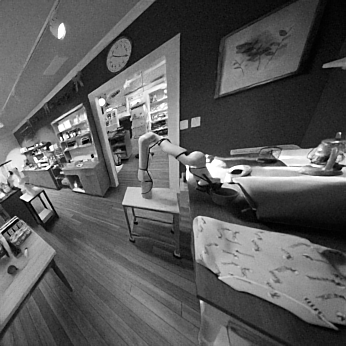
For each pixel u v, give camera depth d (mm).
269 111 1044
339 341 321
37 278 906
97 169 2280
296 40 838
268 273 447
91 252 1595
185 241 1290
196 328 829
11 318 820
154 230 1520
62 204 2940
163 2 1107
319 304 363
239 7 908
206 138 1379
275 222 552
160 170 2571
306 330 348
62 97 2392
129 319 978
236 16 931
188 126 1425
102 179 2430
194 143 1468
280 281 423
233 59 1023
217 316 503
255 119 1109
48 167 3535
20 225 1498
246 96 1079
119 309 1048
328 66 648
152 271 1182
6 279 978
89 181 2487
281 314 381
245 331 639
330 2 734
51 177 3540
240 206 692
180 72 1254
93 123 2169
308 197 520
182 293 987
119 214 1968
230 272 485
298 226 533
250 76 1013
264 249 488
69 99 2310
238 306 423
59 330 1081
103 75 1728
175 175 1774
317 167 672
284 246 471
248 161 944
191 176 1043
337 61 626
